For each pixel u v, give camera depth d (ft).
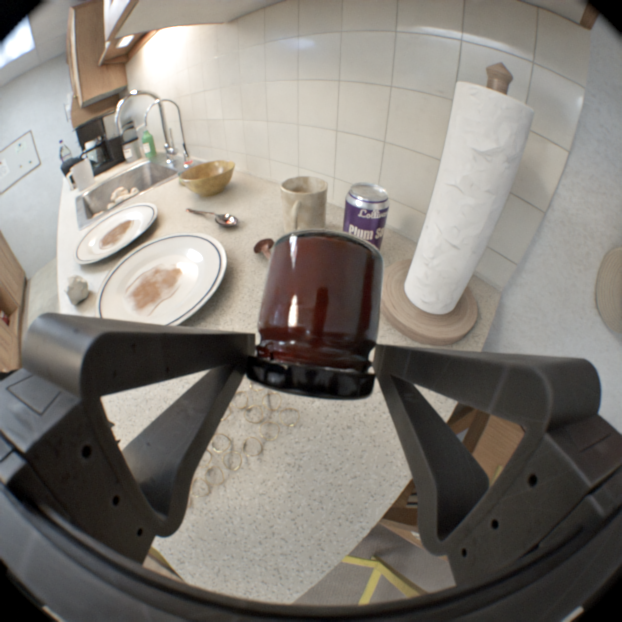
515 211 0.997
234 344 0.257
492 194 0.633
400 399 0.240
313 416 0.861
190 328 0.214
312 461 0.755
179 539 0.526
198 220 1.706
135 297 1.185
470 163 0.605
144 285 1.244
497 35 0.462
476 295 1.262
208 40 1.398
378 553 2.316
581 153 0.567
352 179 1.614
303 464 0.748
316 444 0.795
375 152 1.372
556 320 1.104
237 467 0.728
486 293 1.275
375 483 0.702
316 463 0.751
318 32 0.968
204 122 2.249
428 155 1.166
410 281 1.097
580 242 0.798
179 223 1.693
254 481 0.701
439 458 0.175
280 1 0.860
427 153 1.162
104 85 2.520
